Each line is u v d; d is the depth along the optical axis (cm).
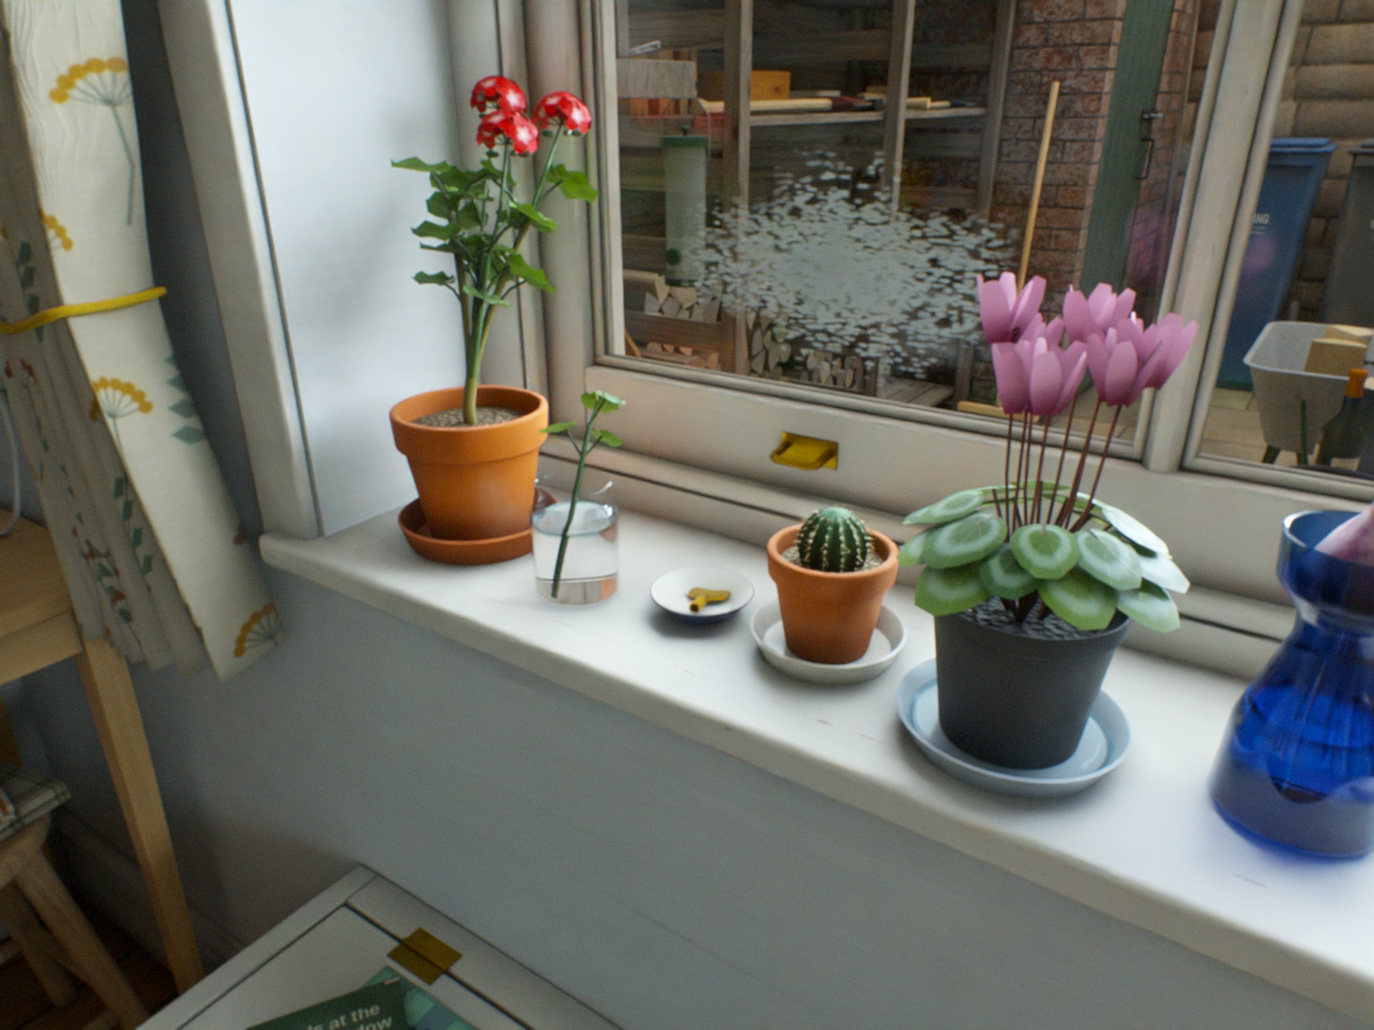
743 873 68.5
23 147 69.6
